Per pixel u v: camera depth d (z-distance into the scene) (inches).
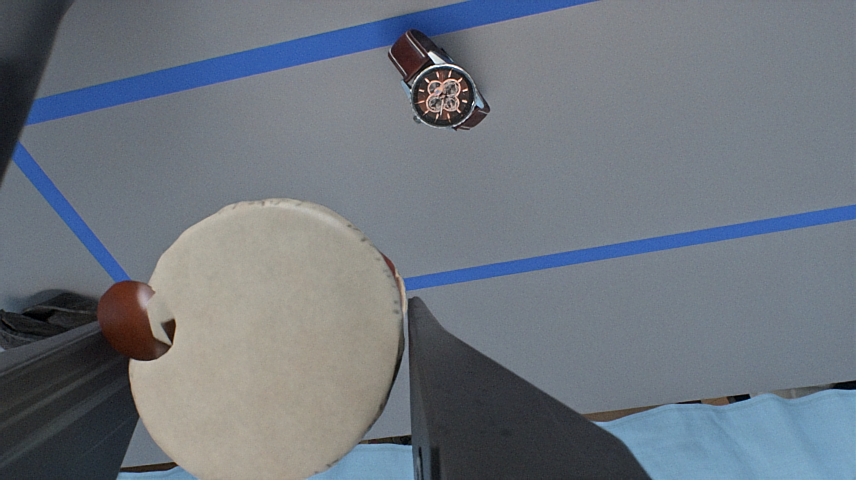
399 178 15.92
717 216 16.91
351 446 3.80
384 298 3.76
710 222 17.08
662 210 16.75
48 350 3.52
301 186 16.10
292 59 13.47
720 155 15.40
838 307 19.85
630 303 19.66
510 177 15.90
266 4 12.58
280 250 3.84
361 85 13.95
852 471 21.10
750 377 22.86
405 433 25.91
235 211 3.88
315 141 15.07
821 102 14.28
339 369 3.79
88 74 13.71
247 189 16.17
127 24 12.87
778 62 13.54
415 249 17.83
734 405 24.13
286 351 3.83
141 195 16.31
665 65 13.60
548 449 2.12
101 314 3.98
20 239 17.49
